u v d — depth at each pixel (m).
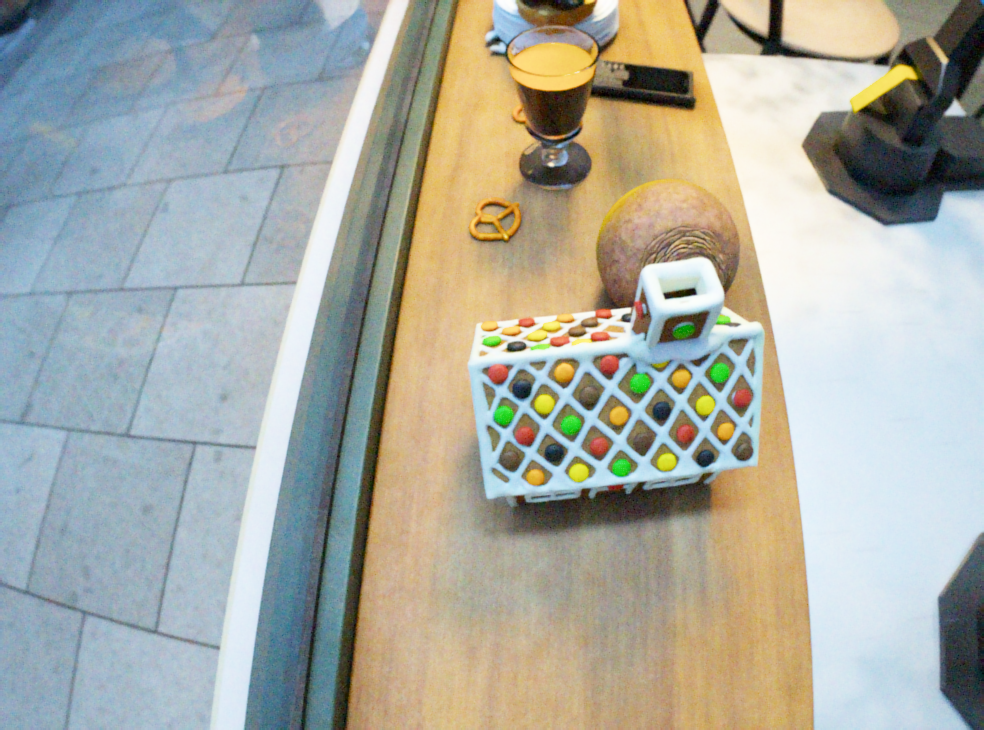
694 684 0.348
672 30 0.701
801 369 0.526
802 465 0.481
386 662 0.377
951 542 0.423
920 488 0.452
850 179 0.626
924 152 0.546
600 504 0.419
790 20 0.892
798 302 0.562
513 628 0.381
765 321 0.477
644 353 0.326
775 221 0.615
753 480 0.413
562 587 0.392
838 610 0.415
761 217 0.620
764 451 0.423
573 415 0.346
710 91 0.631
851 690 0.380
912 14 1.658
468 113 0.645
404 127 0.600
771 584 0.374
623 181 0.570
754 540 0.391
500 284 0.523
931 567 0.416
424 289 0.529
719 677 0.348
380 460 0.453
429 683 0.367
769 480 0.411
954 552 0.418
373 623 0.391
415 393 0.479
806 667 0.341
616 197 0.560
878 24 0.882
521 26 0.655
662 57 0.671
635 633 0.370
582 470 0.352
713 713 0.336
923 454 0.467
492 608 0.390
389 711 0.359
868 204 0.605
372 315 0.491
